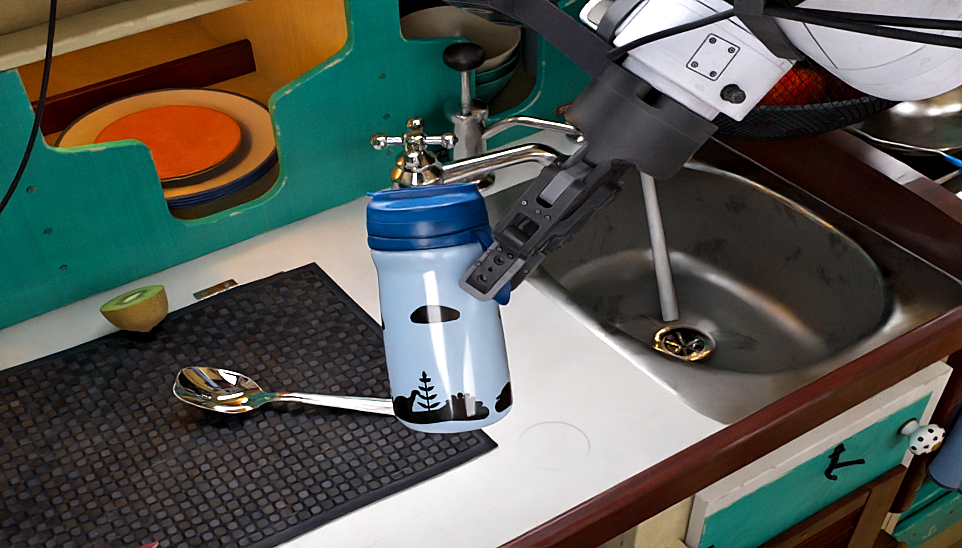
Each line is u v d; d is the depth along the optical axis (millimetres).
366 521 897
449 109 1152
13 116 933
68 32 922
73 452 949
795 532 1124
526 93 1319
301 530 888
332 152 1145
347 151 1155
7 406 988
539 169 1243
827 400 955
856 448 1085
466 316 721
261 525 892
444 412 728
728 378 1005
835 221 1167
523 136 1285
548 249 753
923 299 1078
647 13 668
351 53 1078
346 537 886
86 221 1038
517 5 697
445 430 734
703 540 1022
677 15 651
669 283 1250
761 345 1234
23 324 1070
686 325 1256
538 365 1022
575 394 995
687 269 1320
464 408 728
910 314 1063
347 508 903
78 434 964
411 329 722
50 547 879
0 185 967
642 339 1243
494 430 965
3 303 1046
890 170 1108
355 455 943
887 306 1075
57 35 919
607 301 1289
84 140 1218
